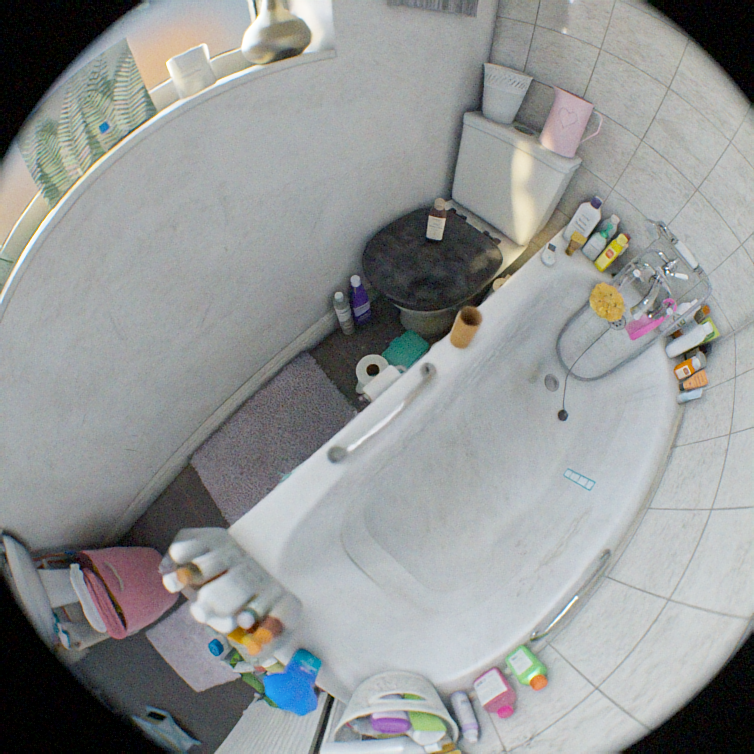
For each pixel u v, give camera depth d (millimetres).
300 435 991
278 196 511
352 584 518
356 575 546
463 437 882
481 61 435
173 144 243
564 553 483
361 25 229
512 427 892
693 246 390
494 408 915
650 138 298
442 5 202
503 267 812
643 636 152
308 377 1071
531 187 618
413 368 556
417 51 344
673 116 187
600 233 598
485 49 390
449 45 350
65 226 161
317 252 757
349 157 551
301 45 223
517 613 415
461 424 897
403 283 721
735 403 284
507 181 665
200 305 562
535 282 639
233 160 361
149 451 702
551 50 284
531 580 486
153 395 596
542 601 399
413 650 410
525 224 739
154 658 458
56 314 223
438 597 587
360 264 964
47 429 270
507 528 754
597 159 487
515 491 815
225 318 663
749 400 234
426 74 424
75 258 214
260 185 454
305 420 1008
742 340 317
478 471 842
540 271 654
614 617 247
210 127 270
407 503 805
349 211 714
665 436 491
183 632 601
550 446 865
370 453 507
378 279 728
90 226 210
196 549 316
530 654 291
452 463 853
